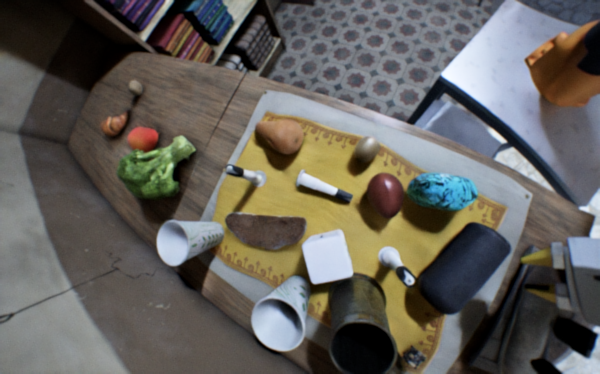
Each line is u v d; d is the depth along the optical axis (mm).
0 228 215
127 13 517
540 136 300
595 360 662
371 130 347
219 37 923
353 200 332
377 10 1295
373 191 279
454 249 243
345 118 364
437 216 294
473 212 280
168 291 354
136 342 223
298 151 371
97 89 665
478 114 370
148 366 200
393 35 1234
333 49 1332
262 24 1124
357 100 1230
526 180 271
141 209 473
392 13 1261
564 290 135
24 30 416
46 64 486
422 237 296
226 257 375
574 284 116
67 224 336
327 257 265
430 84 1125
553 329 172
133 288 311
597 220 737
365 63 1254
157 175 376
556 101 286
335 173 346
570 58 228
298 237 327
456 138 765
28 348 137
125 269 341
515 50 331
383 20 1270
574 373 672
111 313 239
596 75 214
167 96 513
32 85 476
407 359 254
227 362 272
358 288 267
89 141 611
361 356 217
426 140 326
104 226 417
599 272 102
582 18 883
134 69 595
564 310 172
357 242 320
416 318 278
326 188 325
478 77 350
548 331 175
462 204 235
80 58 594
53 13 444
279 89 417
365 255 314
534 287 162
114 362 175
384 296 290
